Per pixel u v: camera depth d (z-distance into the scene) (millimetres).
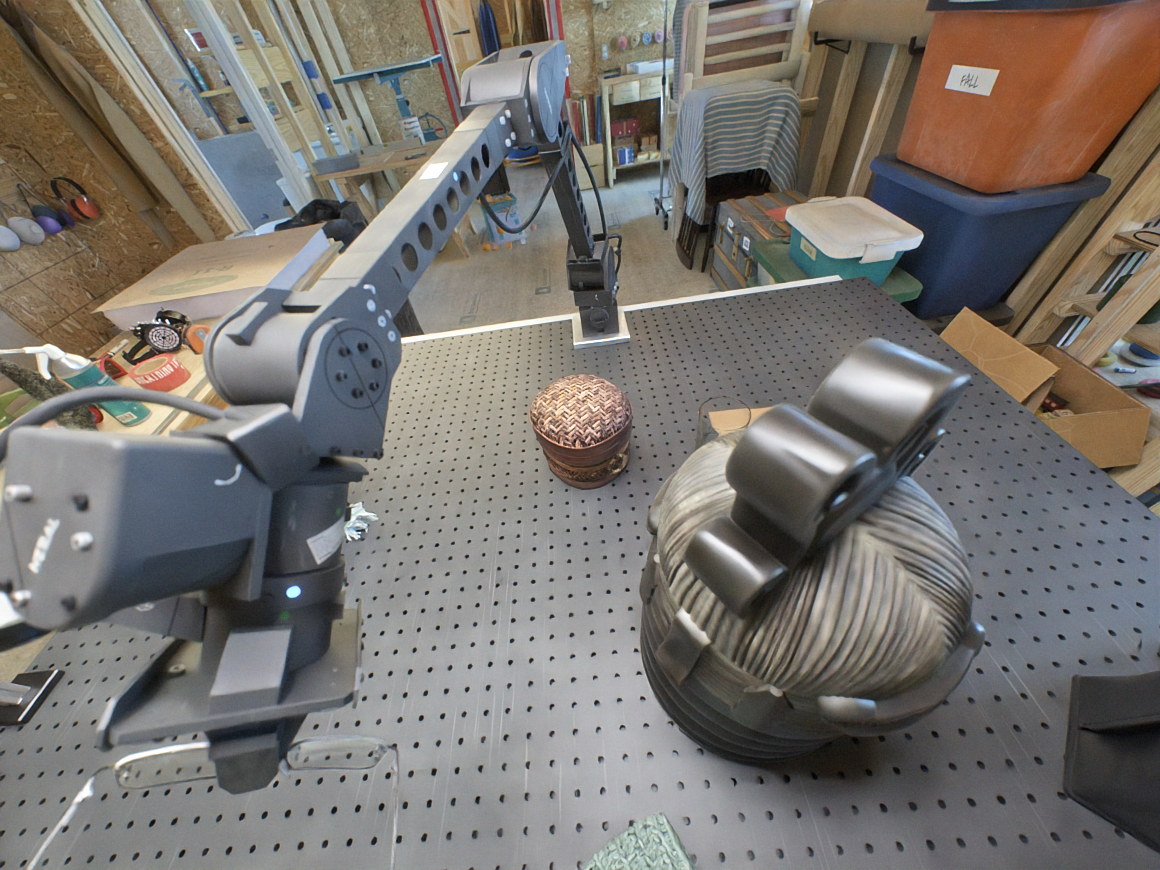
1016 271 1384
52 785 458
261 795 427
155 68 3973
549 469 682
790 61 2457
